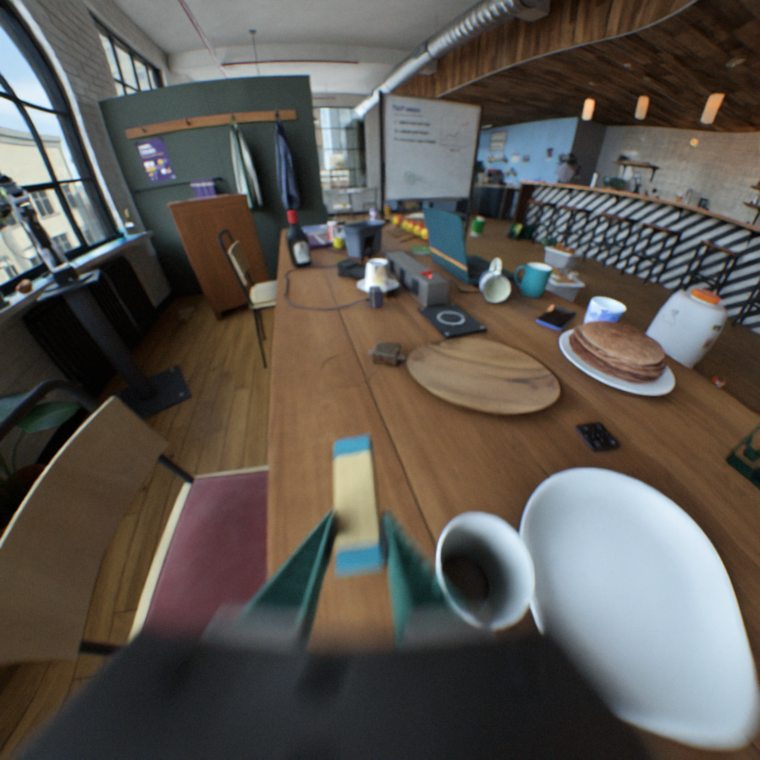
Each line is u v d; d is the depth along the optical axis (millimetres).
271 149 2304
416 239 1520
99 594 725
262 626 57
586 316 645
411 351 577
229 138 2139
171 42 2577
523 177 6535
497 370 509
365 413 434
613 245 3390
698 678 146
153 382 1631
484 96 4160
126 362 1332
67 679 521
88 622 651
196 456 1201
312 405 451
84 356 1368
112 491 424
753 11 1202
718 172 3260
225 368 1758
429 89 4512
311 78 4950
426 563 94
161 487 1069
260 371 1723
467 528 230
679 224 2725
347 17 2711
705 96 2094
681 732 122
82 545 343
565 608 215
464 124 2532
